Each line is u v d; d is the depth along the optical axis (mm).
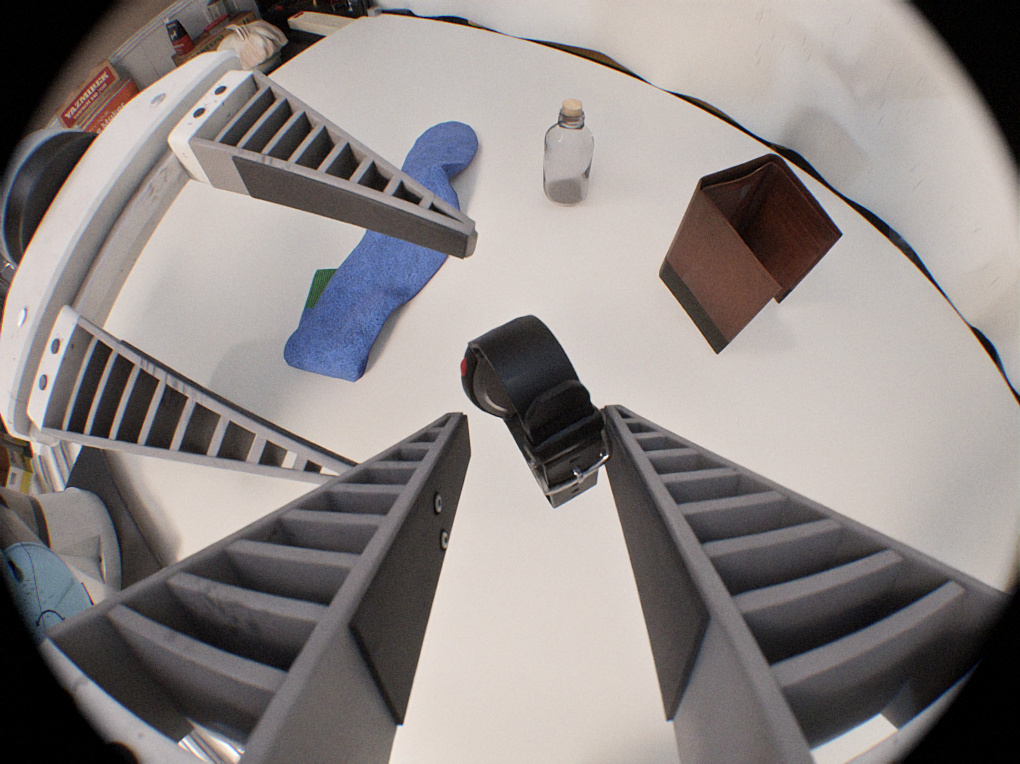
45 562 100
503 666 247
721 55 347
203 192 403
